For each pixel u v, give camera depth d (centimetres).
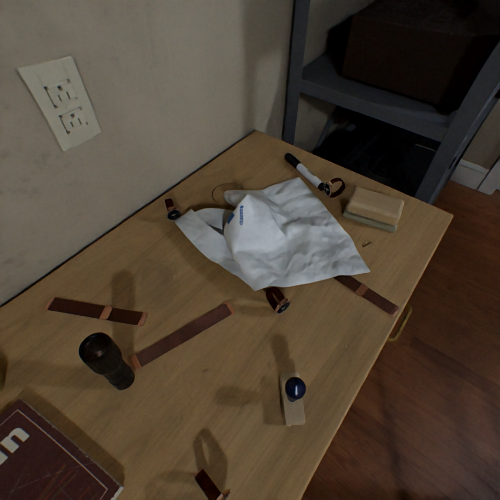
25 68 42.0
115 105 53.9
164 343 49.1
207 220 61.6
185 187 71.9
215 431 42.1
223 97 73.8
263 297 54.7
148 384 45.6
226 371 46.9
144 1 50.0
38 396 44.5
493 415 120.4
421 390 124.8
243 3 65.4
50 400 44.2
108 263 58.6
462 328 141.3
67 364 47.2
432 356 133.2
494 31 65.8
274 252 58.6
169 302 53.8
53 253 57.9
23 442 40.2
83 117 49.9
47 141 48.1
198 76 65.1
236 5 64.2
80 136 51.1
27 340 49.4
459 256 166.3
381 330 51.3
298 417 41.7
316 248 58.9
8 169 45.9
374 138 115.4
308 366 47.6
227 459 40.2
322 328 51.3
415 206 69.2
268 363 47.7
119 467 39.6
